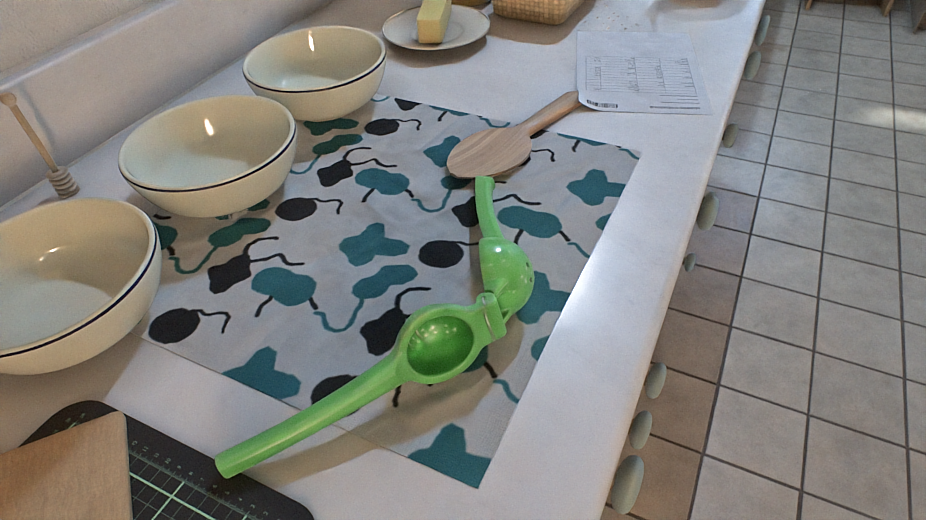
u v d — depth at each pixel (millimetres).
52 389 424
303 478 367
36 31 584
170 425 398
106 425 392
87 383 426
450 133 640
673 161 586
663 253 494
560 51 770
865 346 1518
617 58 748
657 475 1300
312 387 414
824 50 2682
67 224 488
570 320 447
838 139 2179
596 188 560
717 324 1591
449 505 351
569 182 568
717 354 1521
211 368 430
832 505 1236
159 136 579
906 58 2594
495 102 685
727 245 1807
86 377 430
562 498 351
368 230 531
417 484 361
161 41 686
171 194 492
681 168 577
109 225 491
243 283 491
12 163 578
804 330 1563
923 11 2695
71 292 478
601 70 727
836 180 2008
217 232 537
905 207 1894
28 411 411
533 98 687
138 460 378
